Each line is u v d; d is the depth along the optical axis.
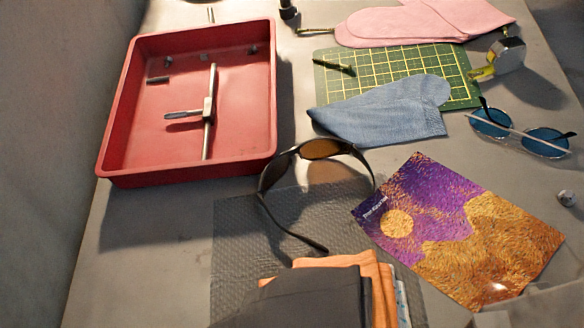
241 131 0.763
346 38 0.865
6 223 0.564
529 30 0.815
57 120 0.697
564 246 0.576
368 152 0.706
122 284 0.632
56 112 0.697
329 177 0.689
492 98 0.734
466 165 0.668
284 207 0.668
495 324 0.409
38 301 0.604
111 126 0.744
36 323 0.594
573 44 2.000
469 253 0.588
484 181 0.648
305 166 0.707
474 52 0.801
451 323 0.542
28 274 0.592
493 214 0.615
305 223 0.647
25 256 0.591
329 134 0.738
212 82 0.821
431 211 0.631
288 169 0.708
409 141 0.707
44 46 0.683
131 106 0.814
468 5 0.862
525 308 0.408
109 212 0.708
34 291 0.599
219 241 0.650
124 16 0.974
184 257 0.644
